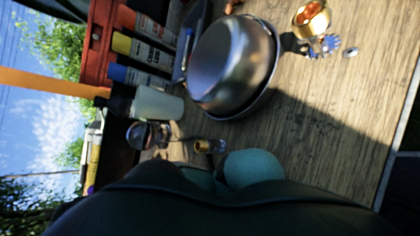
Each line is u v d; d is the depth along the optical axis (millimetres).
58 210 888
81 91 406
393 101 81
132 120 481
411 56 79
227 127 200
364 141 88
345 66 102
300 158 117
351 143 93
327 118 106
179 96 388
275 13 160
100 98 357
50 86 366
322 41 108
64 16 1760
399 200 133
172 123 403
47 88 364
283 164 128
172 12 487
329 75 109
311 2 85
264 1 177
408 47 80
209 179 62
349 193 90
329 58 111
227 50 123
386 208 358
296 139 122
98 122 781
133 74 379
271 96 148
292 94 130
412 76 78
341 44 106
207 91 142
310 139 113
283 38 147
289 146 126
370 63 91
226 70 121
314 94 115
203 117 261
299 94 125
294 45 136
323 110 109
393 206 350
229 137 193
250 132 164
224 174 61
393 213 347
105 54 477
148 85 412
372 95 89
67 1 1423
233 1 220
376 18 92
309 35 93
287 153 126
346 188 92
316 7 87
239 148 175
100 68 480
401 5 84
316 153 108
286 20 147
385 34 88
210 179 64
